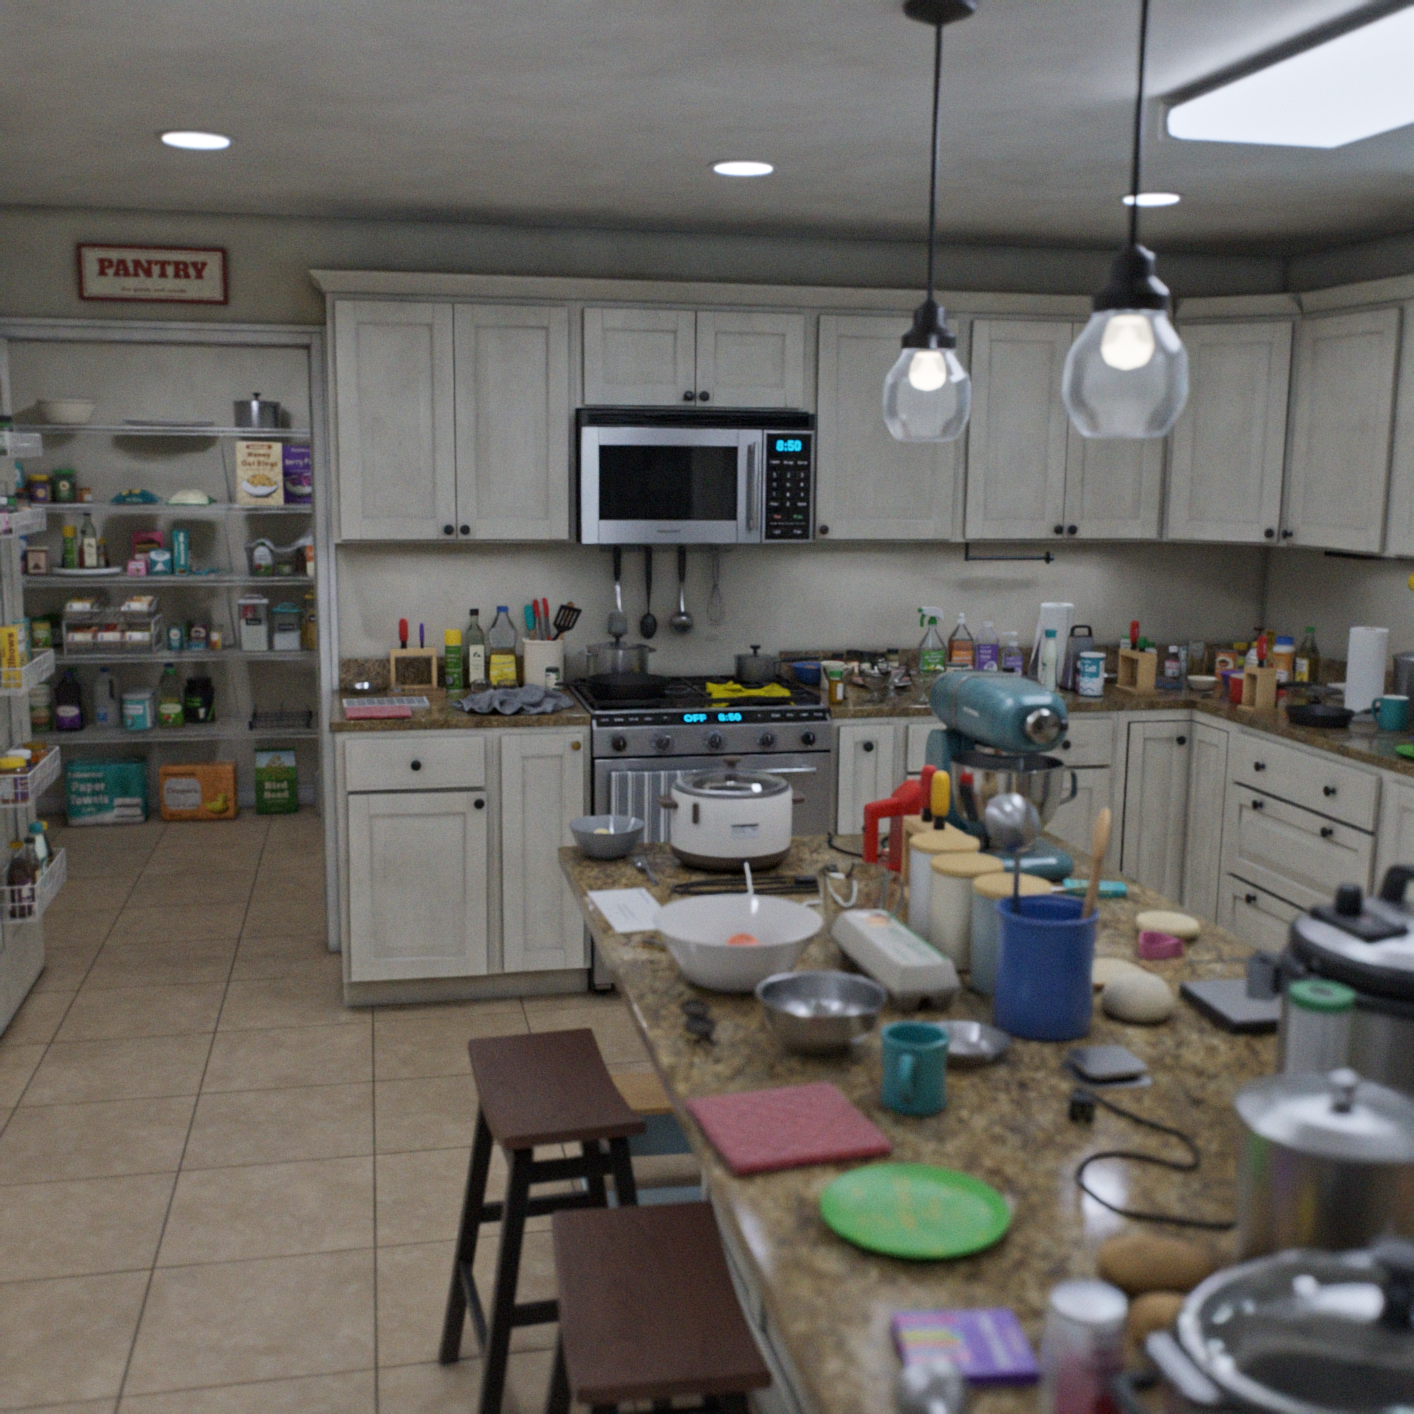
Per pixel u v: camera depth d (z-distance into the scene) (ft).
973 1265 4.993
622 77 10.043
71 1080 13.795
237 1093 13.554
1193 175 13.280
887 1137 5.926
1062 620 17.754
